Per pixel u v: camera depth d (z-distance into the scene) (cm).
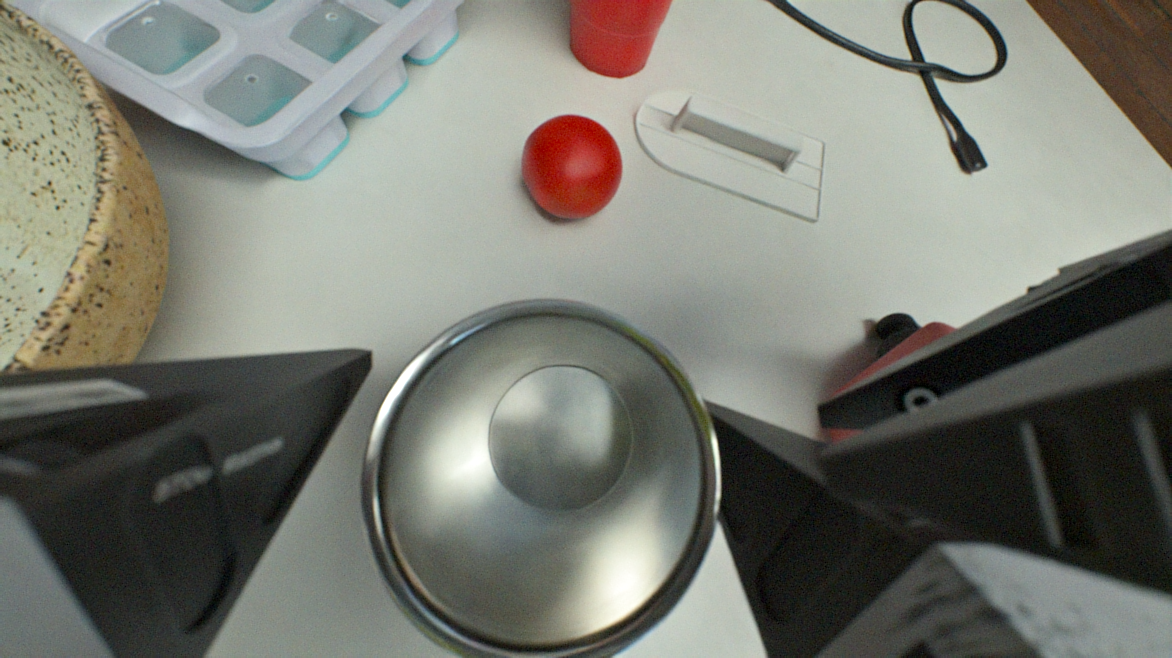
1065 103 37.5
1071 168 34.5
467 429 12.8
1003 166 32.8
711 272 24.5
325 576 16.6
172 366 5.5
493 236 22.7
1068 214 32.4
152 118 21.3
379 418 7.9
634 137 26.8
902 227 28.6
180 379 5.1
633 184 25.6
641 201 25.3
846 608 5.1
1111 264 6.9
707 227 25.6
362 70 19.3
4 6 12.8
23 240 16.9
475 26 27.4
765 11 33.6
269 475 5.4
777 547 6.6
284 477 5.9
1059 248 30.9
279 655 15.5
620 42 25.4
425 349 8.1
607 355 11.3
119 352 12.8
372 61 19.6
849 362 24.3
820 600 5.5
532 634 7.8
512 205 23.5
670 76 29.2
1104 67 39.0
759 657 18.5
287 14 21.2
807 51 33.0
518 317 8.5
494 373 12.4
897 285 26.9
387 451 8.0
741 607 19.0
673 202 25.7
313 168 21.5
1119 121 38.2
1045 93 37.4
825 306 25.3
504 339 9.8
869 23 35.8
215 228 20.1
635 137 26.8
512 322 8.7
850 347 24.6
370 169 22.7
